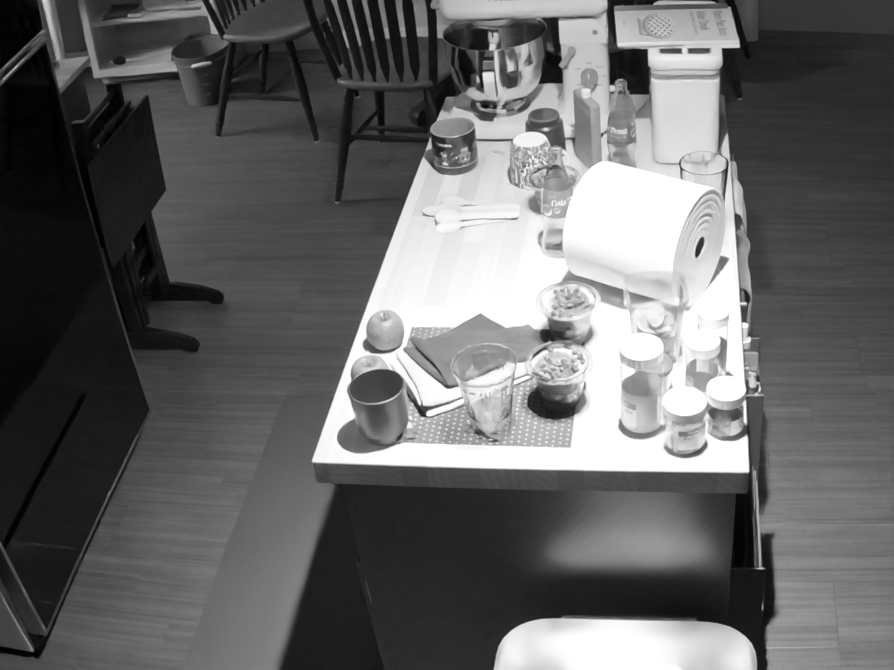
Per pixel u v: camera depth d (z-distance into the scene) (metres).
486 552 1.858
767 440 3.077
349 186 4.279
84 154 3.117
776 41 5.162
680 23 2.337
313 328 3.583
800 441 3.065
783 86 4.778
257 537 2.856
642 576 1.861
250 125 4.759
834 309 3.522
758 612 1.955
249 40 4.368
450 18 2.404
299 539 2.847
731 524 1.775
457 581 1.907
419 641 2.015
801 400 3.196
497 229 2.228
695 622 1.811
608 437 1.748
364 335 1.982
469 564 1.879
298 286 3.772
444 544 1.855
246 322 3.627
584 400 1.818
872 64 4.940
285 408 3.254
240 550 2.822
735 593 1.929
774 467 2.993
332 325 3.589
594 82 2.457
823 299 3.565
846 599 2.625
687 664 1.733
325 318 3.621
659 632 1.794
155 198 3.507
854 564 2.709
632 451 1.721
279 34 4.362
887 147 4.327
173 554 2.839
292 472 3.043
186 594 2.730
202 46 5.010
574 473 1.702
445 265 2.139
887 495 2.884
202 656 2.552
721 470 1.678
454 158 2.376
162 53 5.266
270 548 2.825
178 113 4.922
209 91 4.908
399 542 1.862
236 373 3.422
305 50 5.371
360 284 3.760
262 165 4.462
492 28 2.420
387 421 1.719
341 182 4.143
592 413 1.793
